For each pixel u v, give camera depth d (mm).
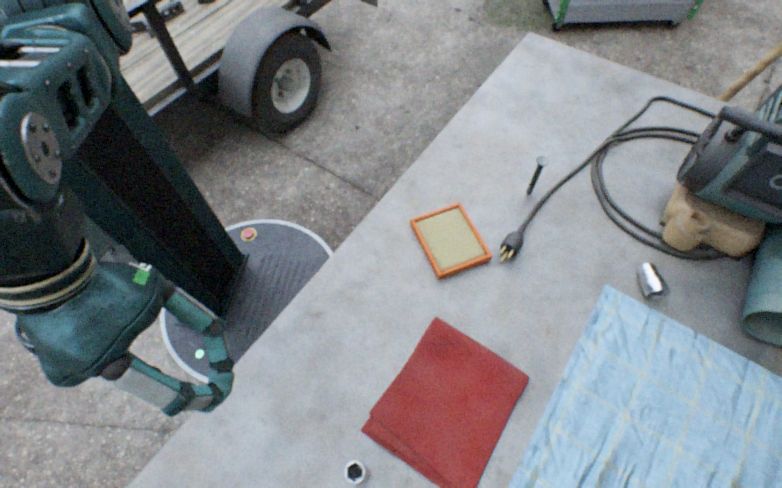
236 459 504
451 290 611
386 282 620
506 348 566
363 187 1701
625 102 805
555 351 562
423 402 527
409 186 711
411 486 485
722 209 611
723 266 622
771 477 481
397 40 2198
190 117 1933
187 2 1702
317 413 528
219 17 1643
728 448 497
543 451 500
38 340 263
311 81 1804
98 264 287
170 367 1343
